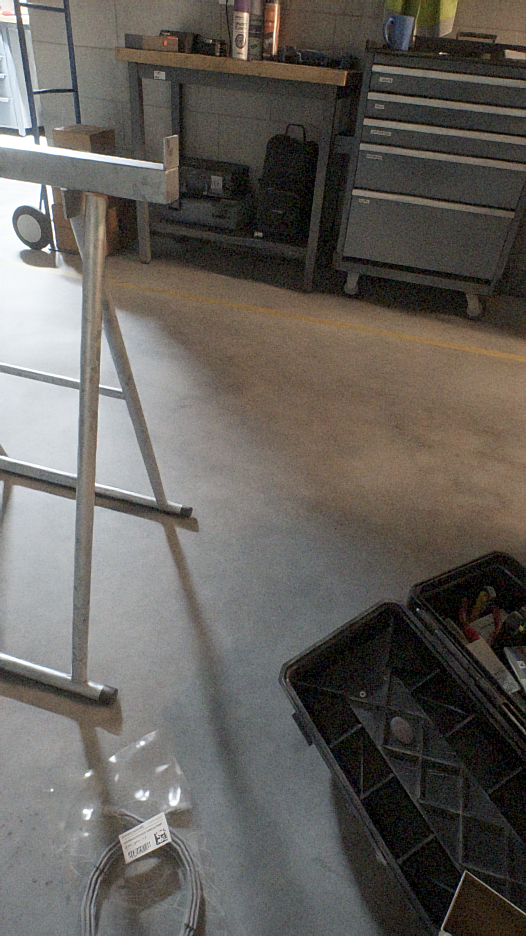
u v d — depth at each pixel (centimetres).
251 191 271.2
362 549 120.5
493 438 161.7
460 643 81.1
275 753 84.0
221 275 255.6
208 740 84.7
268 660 96.6
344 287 243.2
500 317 242.5
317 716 83.2
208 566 112.8
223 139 261.1
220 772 81.1
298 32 229.9
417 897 65.2
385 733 77.2
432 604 94.7
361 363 194.1
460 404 176.4
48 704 87.0
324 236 258.0
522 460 153.7
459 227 213.5
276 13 221.4
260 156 261.1
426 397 178.2
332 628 103.2
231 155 264.2
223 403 164.6
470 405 176.5
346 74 194.8
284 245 241.3
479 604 97.7
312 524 125.5
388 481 140.8
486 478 145.5
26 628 97.7
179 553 115.0
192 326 207.1
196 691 90.9
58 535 116.2
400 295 254.5
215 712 88.3
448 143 198.8
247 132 256.7
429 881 66.9
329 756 74.4
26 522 118.4
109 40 250.0
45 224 252.2
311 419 161.6
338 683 85.9
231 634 100.3
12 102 497.2
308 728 77.0
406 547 122.1
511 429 166.7
